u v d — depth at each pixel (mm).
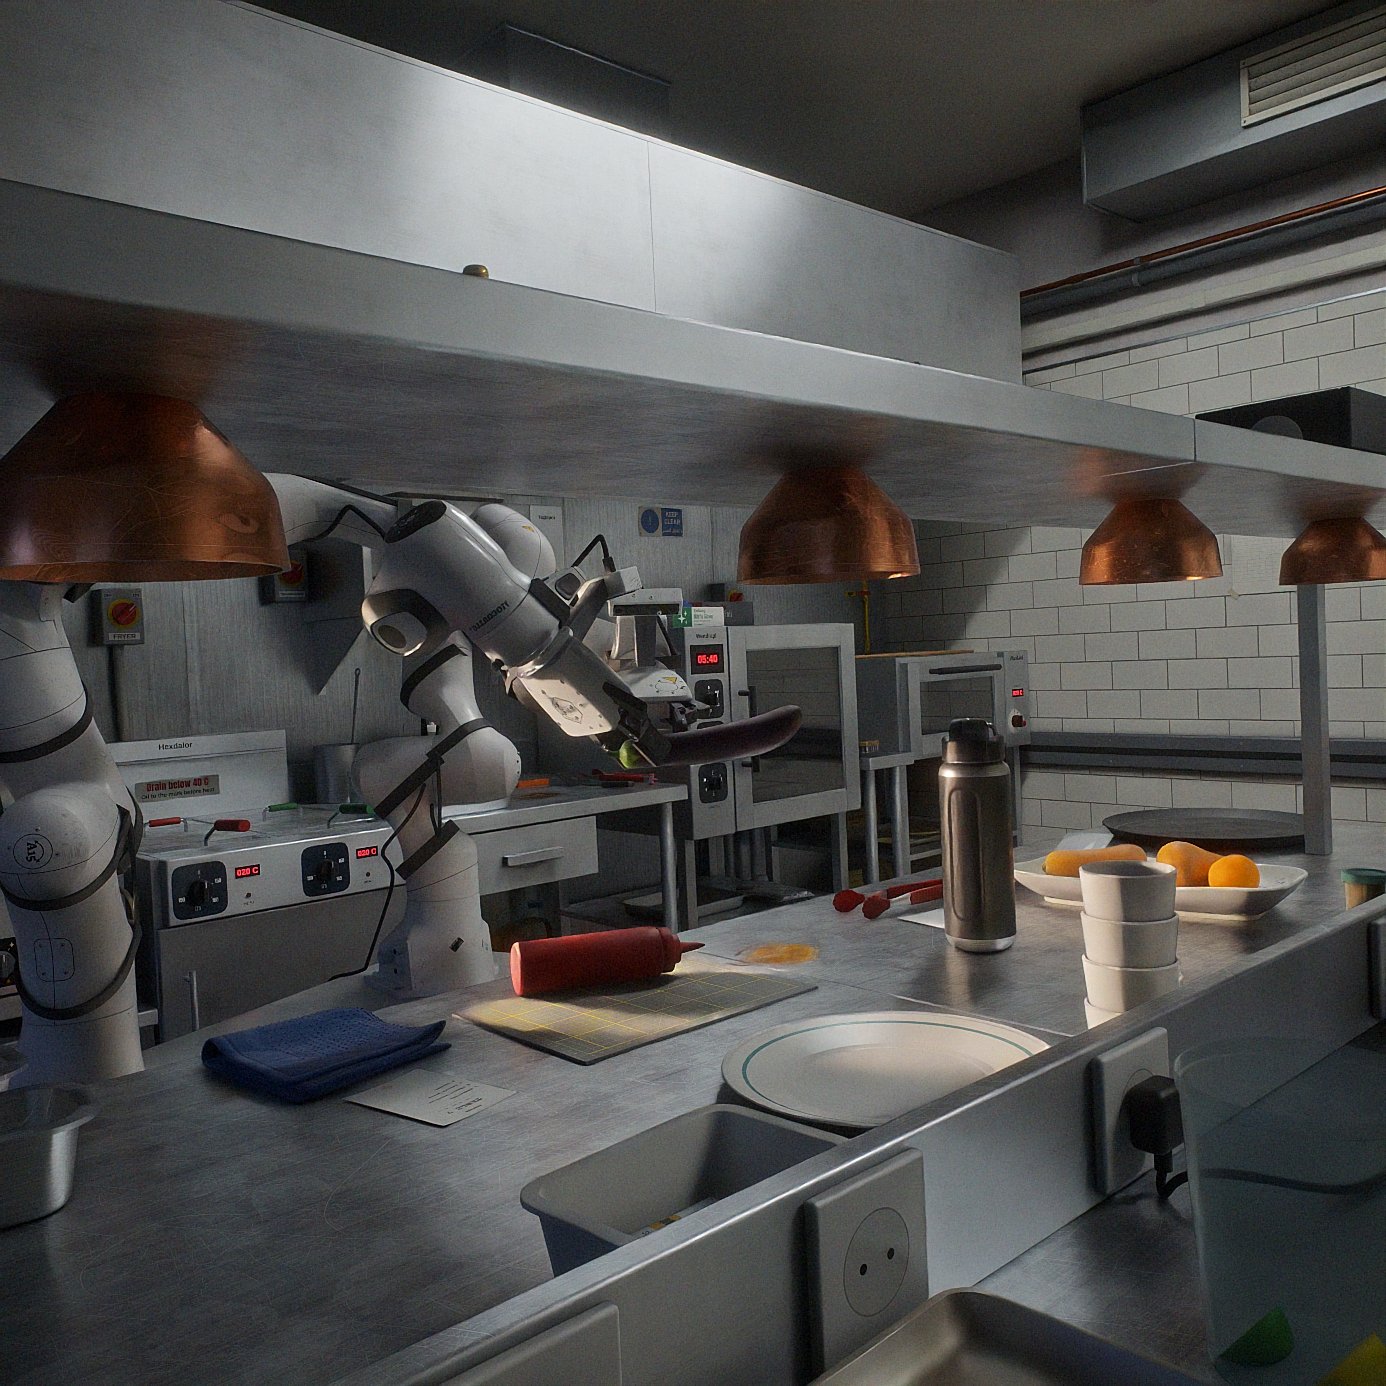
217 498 554
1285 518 1534
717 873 4343
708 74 3516
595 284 2733
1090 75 3644
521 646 1234
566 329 555
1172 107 3625
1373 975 1062
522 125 2605
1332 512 1482
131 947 1337
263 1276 721
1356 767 3666
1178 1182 760
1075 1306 649
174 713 3083
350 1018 1174
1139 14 3302
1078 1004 1170
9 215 404
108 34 2050
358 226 2349
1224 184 3758
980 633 4638
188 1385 616
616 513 4044
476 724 1874
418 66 2441
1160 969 997
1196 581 4012
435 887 1842
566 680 1252
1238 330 3869
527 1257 727
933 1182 647
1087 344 4253
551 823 2954
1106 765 4262
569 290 2685
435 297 510
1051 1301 654
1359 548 1536
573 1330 478
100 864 1264
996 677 4275
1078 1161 744
